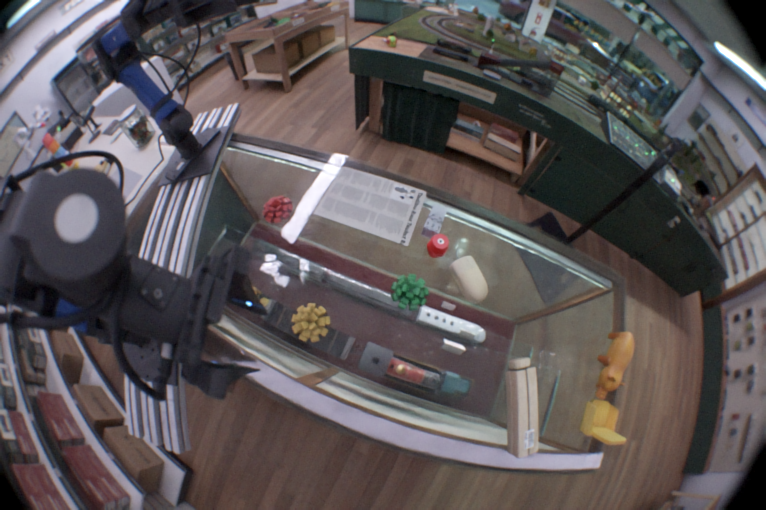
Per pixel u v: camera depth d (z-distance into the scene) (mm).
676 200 907
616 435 249
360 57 1260
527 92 1106
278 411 1110
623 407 1023
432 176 1786
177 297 135
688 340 1156
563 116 1033
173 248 420
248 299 215
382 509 878
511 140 1757
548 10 2182
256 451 993
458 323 962
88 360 921
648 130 1402
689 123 1605
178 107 394
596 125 1079
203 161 515
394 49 1211
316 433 1074
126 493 361
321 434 1073
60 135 642
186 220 455
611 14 1456
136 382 90
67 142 735
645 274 1507
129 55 239
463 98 1277
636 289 1441
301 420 1099
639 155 928
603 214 995
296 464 984
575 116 1070
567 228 1659
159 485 666
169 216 455
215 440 985
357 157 1842
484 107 1267
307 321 403
